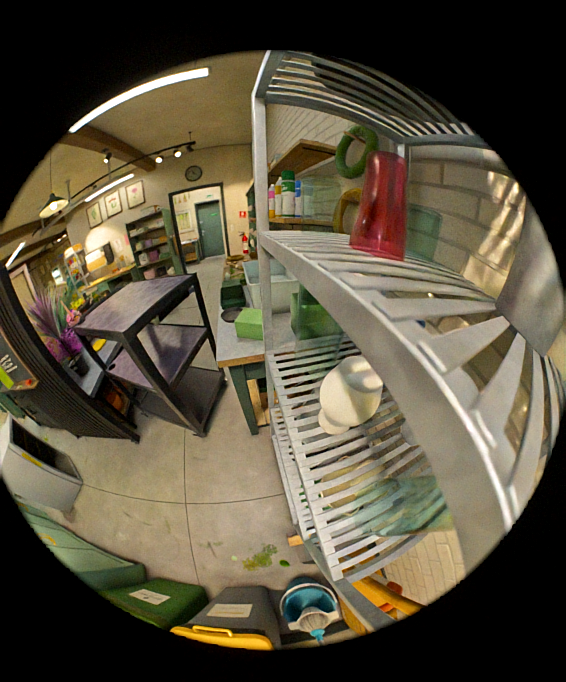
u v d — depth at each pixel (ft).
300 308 1.866
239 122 3.268
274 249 0.703
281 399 1.360
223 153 5.890
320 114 1.031
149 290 2.483
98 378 2.719
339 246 0.571
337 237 0.834
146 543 1.610
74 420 2.503
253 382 4.592
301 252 0.477
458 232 0.599
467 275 0.665
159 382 2.227
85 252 6.702
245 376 2.467
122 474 2.798
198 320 7.981
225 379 5.101
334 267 0.333
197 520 2.380
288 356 1.698
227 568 1.576
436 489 0.619
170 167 5.598
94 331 1.668
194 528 2.221
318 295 0.387
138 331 1.773
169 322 8.033
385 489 0.752
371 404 0.760
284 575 1.486
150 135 2.328
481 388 0.656
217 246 18.312
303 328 2.061
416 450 0.897
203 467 3.360
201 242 16.797
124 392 3.339
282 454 2.114
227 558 1.771
